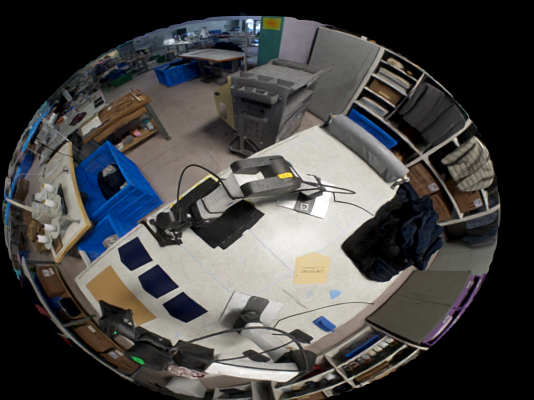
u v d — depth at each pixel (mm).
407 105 729
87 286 585
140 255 653
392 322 888
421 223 499
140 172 1576
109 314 231
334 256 674
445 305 495
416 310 786
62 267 1283
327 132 836
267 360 510
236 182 358
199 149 1685
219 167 1633
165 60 2620
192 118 1810
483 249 498
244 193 342
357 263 645
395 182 767
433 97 399
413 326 616
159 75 1823
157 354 164
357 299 621
